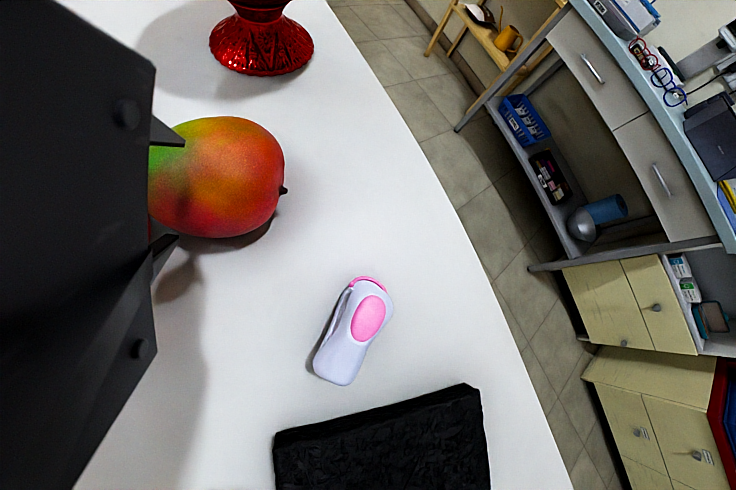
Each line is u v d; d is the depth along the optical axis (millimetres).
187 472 143
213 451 152
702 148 521
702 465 710
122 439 136
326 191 237
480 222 1267
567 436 1094
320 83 272
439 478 169
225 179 134
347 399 192
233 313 185
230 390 169
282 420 173
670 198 604
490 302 260
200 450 150
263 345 186
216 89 231
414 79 1439
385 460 162
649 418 891
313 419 180
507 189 1412
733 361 754
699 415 698
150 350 63
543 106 1239
